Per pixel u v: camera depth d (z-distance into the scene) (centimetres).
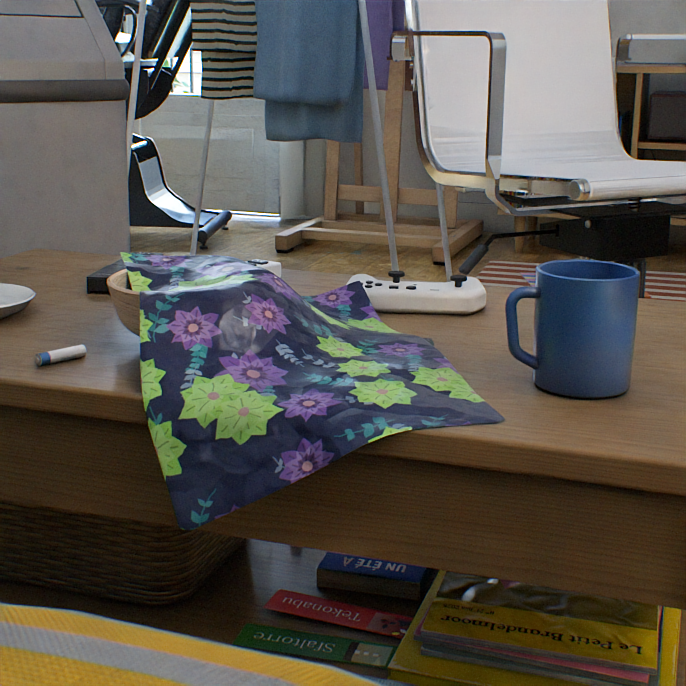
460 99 203.8
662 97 351.4
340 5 236.8
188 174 447.5
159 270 104.2
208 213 405.6
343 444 80.1
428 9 200.8
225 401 84.9
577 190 162.7
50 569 111.2
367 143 426.2
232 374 88.0
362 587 112.5
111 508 91.9
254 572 116.5
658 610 104.2
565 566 80.7
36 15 157.0
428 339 100.7
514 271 344.2
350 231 376.9
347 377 88.6
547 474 77.6
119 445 90.5
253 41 257.1
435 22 201.5
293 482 80.6
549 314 87.3
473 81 205.2
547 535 80.7
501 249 383.0
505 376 93.1
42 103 154.0
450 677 95.8
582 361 86.5
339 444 80.3
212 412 84.3
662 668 97.9
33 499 94.2
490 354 99.6
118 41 356.4
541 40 212.8
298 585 113.9
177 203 400.8
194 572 110.0
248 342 91.3
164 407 85.6
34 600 110.2
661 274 343.1
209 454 83.2
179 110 442.6
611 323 85.9
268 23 242.7
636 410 85.0
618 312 86.0
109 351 98.5
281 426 82.4
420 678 96.5
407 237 368.5
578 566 80.4
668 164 201.6
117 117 162.3
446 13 202.7
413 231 388.4
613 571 79.7
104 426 90.5
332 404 83.7
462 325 109.6
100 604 109.6
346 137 244.2
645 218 186.6
